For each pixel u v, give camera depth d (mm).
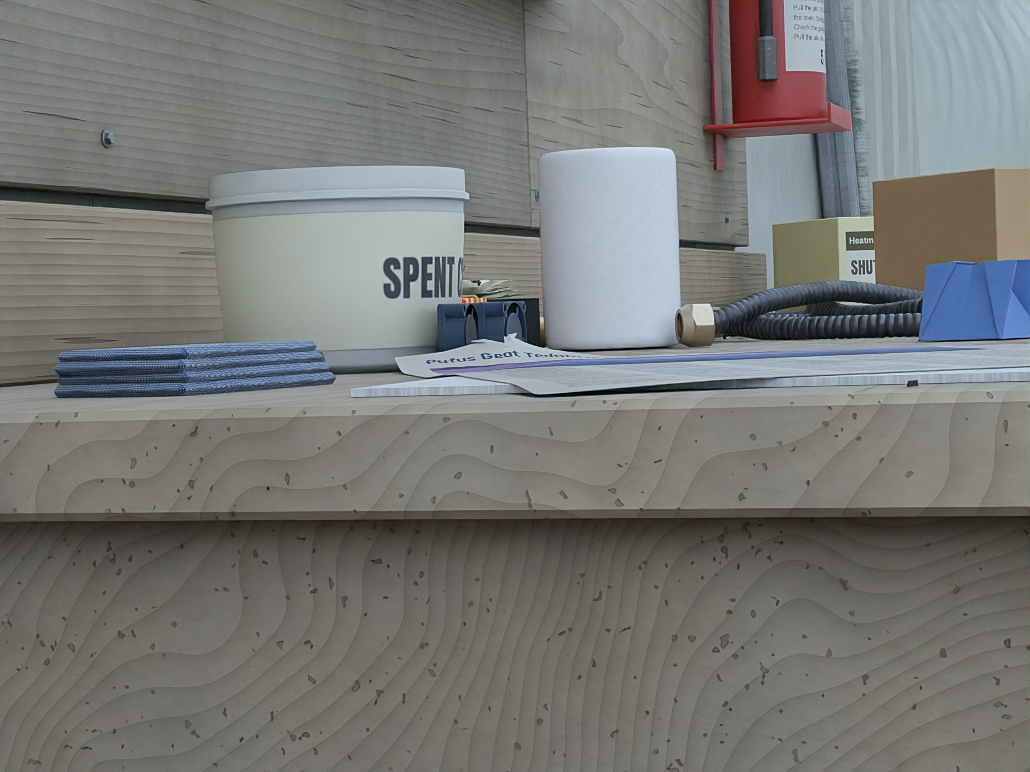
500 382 763
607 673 682
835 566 659
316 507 688
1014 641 643
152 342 1194
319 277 1051
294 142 1441
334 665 710
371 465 682
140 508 707
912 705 653
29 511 720
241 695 721
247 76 1373
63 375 861
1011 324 1288
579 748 686
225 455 697
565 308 1389
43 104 1132
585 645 684
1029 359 786
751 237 2964
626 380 721
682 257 2393
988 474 624
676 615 674
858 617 657
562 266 1389
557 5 2033
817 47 2610
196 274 1248
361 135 1555
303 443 688
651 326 1383
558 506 664
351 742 710
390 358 1062
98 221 1139
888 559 654
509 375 821
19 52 1110
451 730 699
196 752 727
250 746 721
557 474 663
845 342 1382
